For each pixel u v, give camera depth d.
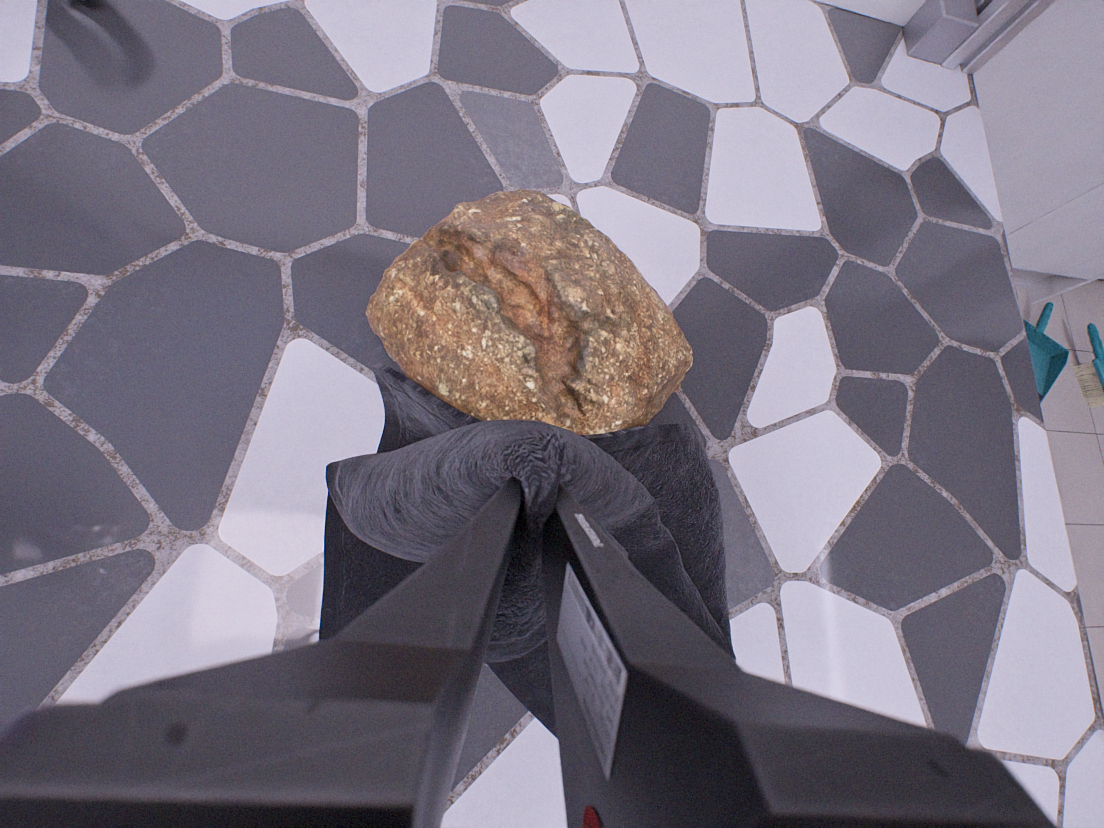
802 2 0.408
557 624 0.086
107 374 0.235
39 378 0.229
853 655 0.284
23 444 0.222
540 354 0.201
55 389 0.229
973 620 0.306
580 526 0.087
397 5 0.321
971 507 0.326
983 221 0.394
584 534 0.084
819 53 0.398
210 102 0.278
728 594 0.276
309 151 0.284
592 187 0.320
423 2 0.326
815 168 0.367
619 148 0.332
